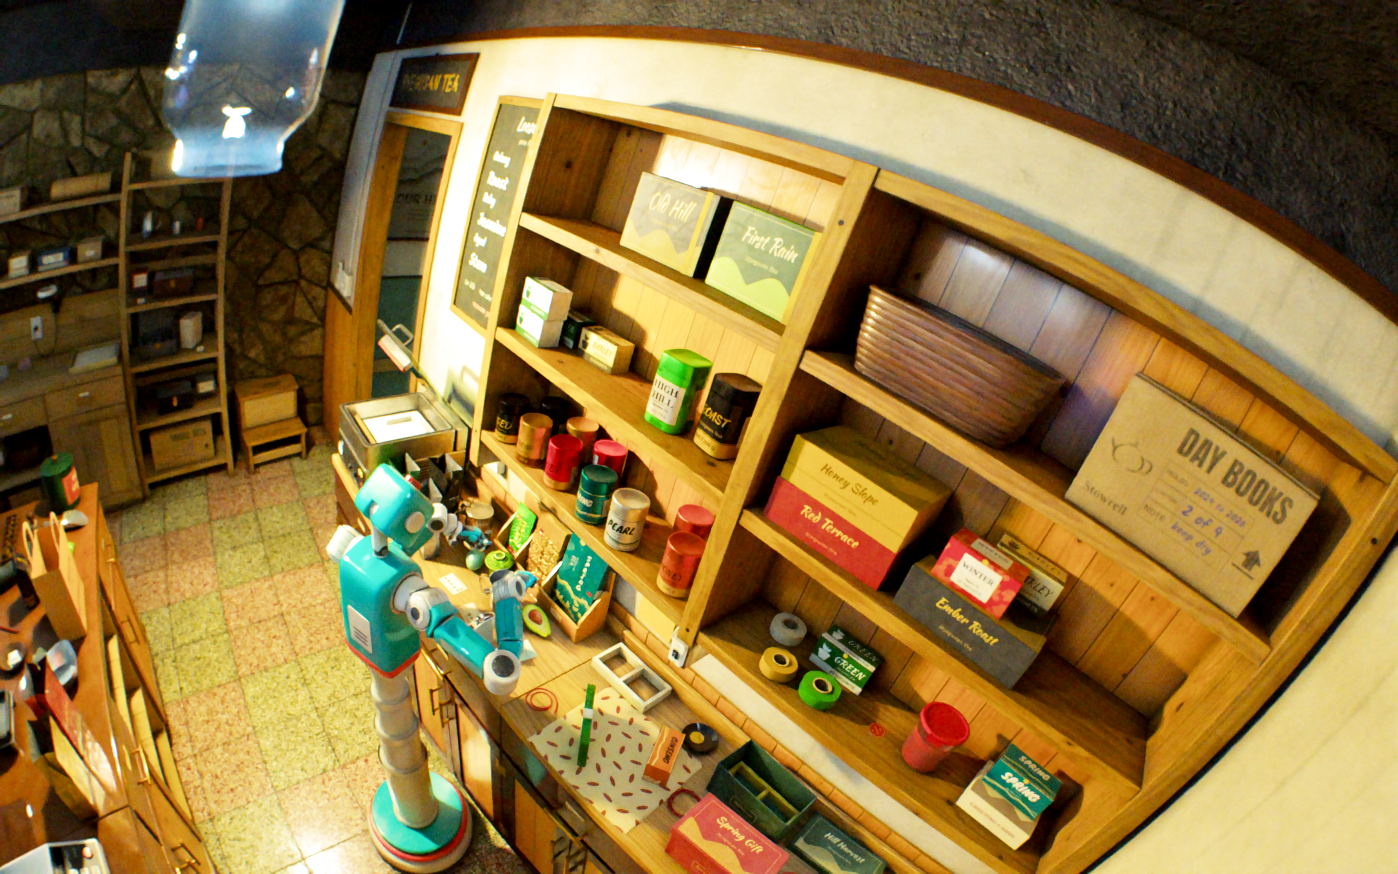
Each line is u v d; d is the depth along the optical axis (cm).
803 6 92.0
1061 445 92.7
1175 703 86.5
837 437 102.4
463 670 138.8
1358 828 33.8
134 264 145.7
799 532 100.7
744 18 98.9
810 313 86.2
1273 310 69.4
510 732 131.9
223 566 195.2
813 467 96.3
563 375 120.8
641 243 111.4
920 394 83.6
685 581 120.4
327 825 143.9
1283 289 67.6
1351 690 47.4
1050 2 70.3
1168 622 89.4
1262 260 68.2
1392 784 32.6
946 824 97.4
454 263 177.0
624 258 103.3
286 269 236.0
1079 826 90.3
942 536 108.1
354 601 104.2
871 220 81.5
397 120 186.9
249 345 238.8
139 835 53.7
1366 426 65.0
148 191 132.5
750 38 98.9
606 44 119.5
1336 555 57.4
